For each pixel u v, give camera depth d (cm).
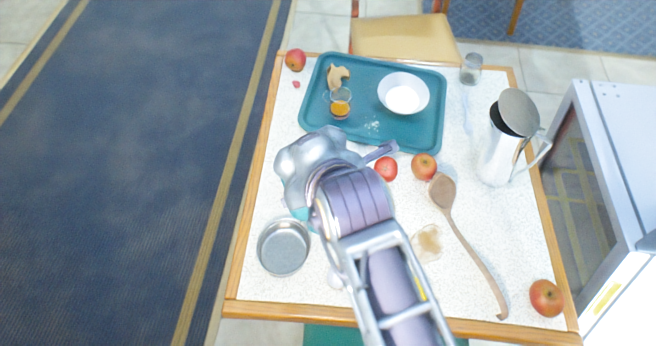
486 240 134.8
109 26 286.9
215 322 188.2
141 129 241.6
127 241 206.8
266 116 158.1
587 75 275.4
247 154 234.0
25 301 192.7
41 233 208.8
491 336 120.6
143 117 246.2
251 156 233.3
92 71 264.6
